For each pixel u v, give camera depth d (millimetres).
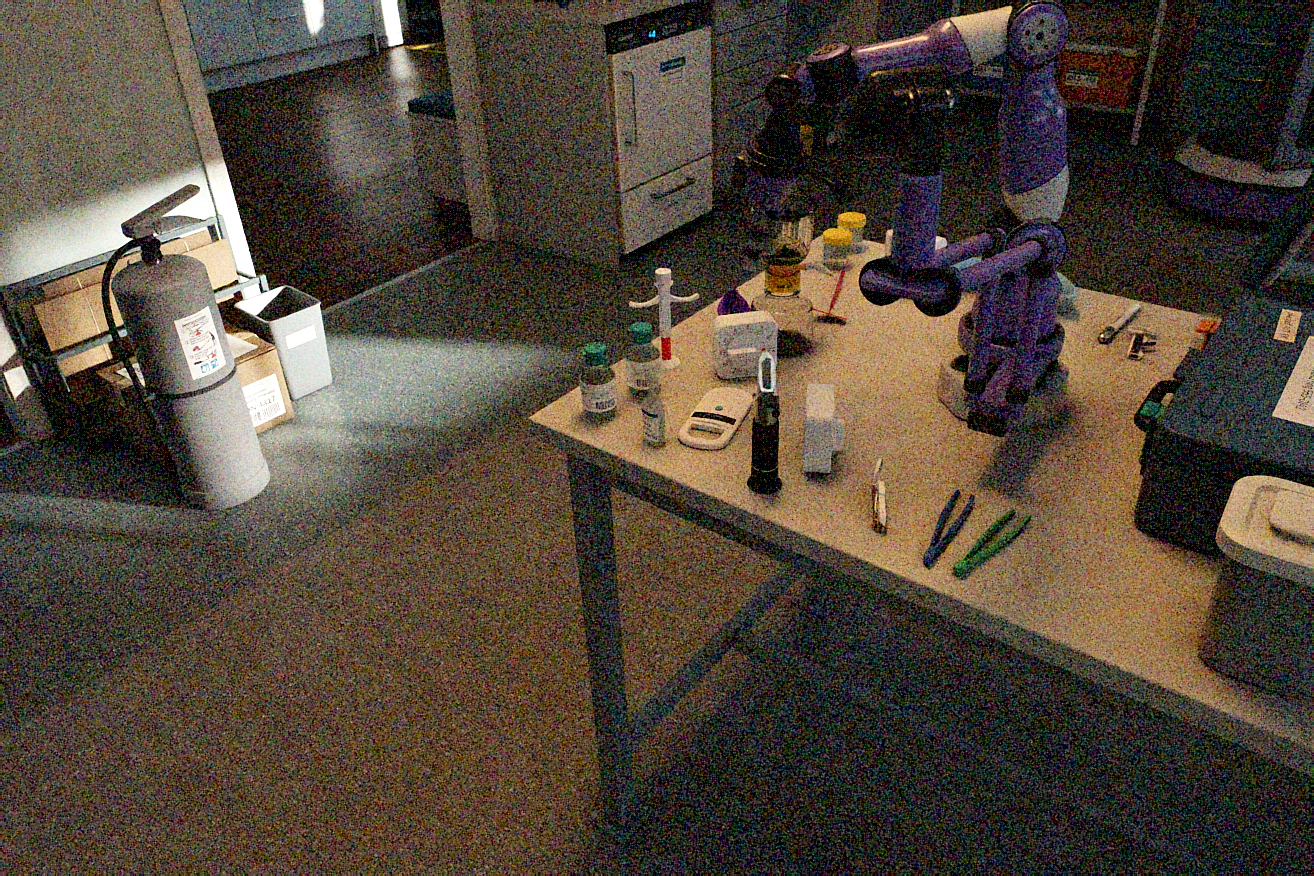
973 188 4204
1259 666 801
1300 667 780
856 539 999
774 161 1069
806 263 1311
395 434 2712
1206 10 4123
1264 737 781
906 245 742
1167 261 3470
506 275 3624
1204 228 3713
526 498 2429
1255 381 991
